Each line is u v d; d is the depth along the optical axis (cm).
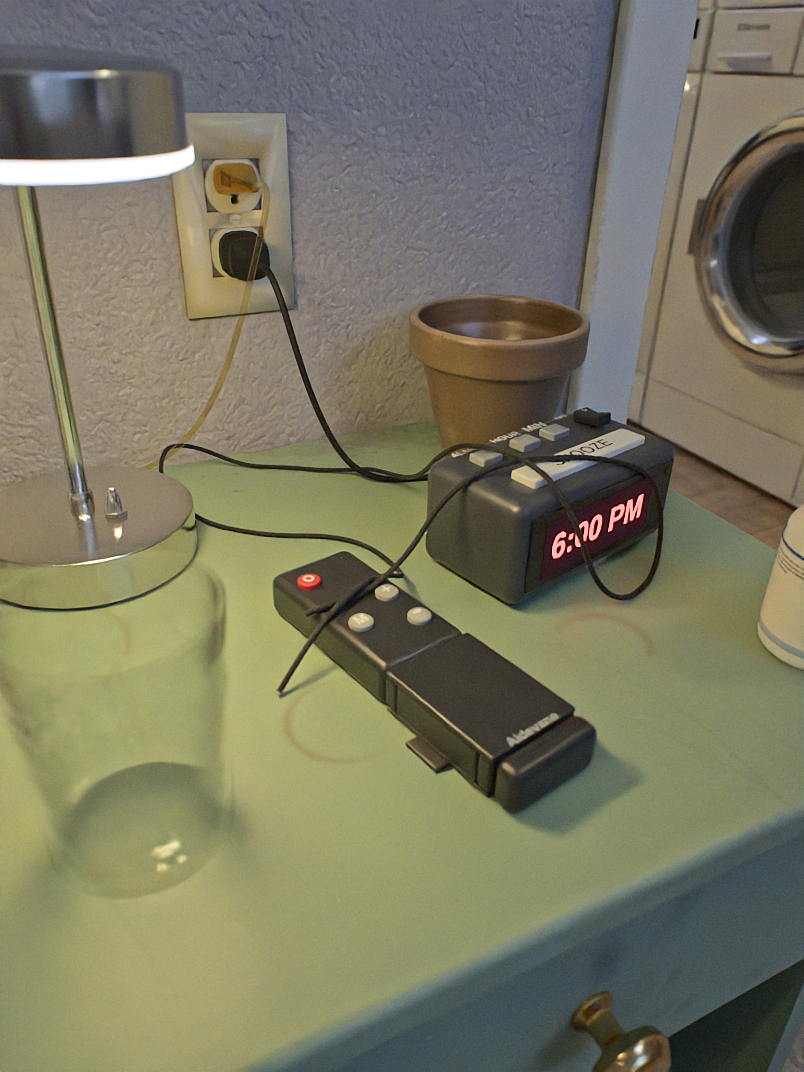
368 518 50.8
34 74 22.8
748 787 32.9
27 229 36.6
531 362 49.6
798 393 174.0
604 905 28.4
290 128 51.5
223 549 47.2
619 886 28.9
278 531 49.1
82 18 44.4
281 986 25.5
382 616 38.4
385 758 33.7
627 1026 36.6
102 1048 23.9
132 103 24.6
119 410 54.5
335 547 47.8
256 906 27.8
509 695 33.9
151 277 51.7
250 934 26.9
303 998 25.2
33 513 44.5
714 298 182.7
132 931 27.0
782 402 177.9
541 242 63.3
